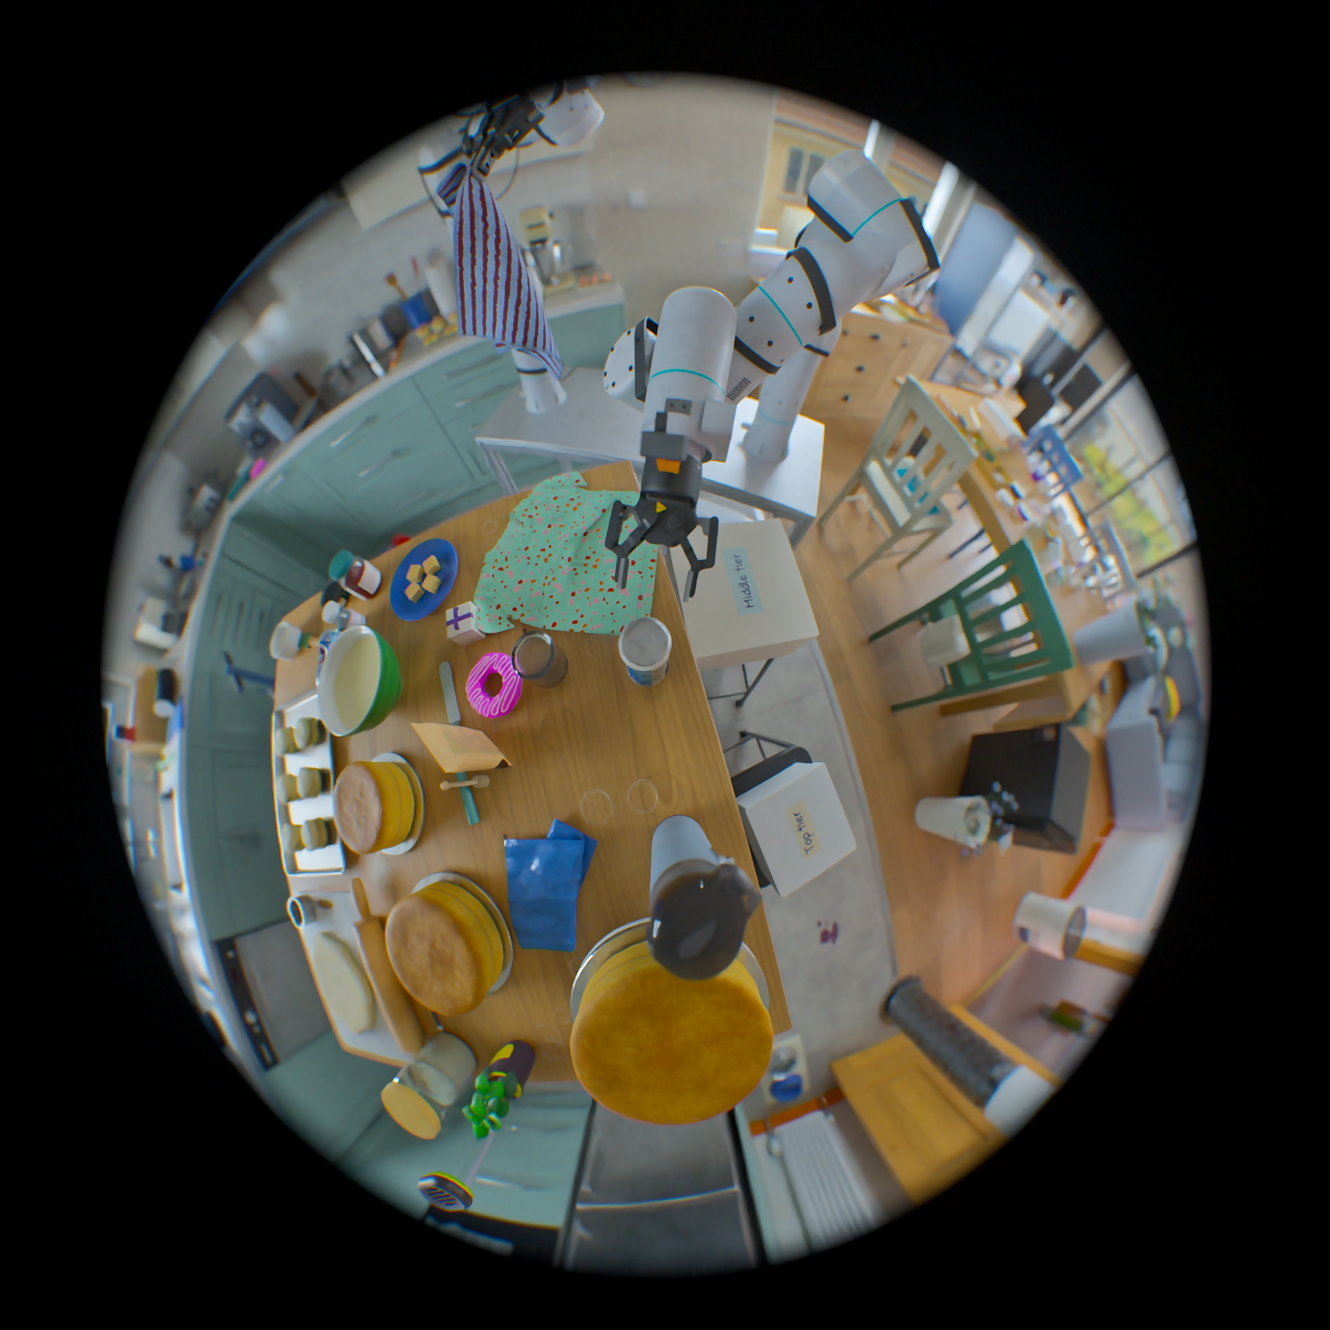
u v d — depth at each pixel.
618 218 0.776
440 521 1.664
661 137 0.422
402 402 0.913
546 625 0.507
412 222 0.474
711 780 0.455
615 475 0.584
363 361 0.820
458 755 0.321
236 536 0.813
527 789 0.454
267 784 0.897
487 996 0.372
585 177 0.558
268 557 1.046
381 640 0.419
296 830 0.399
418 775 0.452
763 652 0.687
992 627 0.981
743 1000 0.248
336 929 0.372
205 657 0.644
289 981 0.592
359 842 0.348
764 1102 0.913
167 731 0.460
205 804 0.536
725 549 0.665
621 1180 0.442
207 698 0.642
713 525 0.344
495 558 0.539
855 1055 0.935
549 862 0.409
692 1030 0.241
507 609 0.517
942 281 0.903
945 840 1.207
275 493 0.860
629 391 0.334
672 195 0.696
